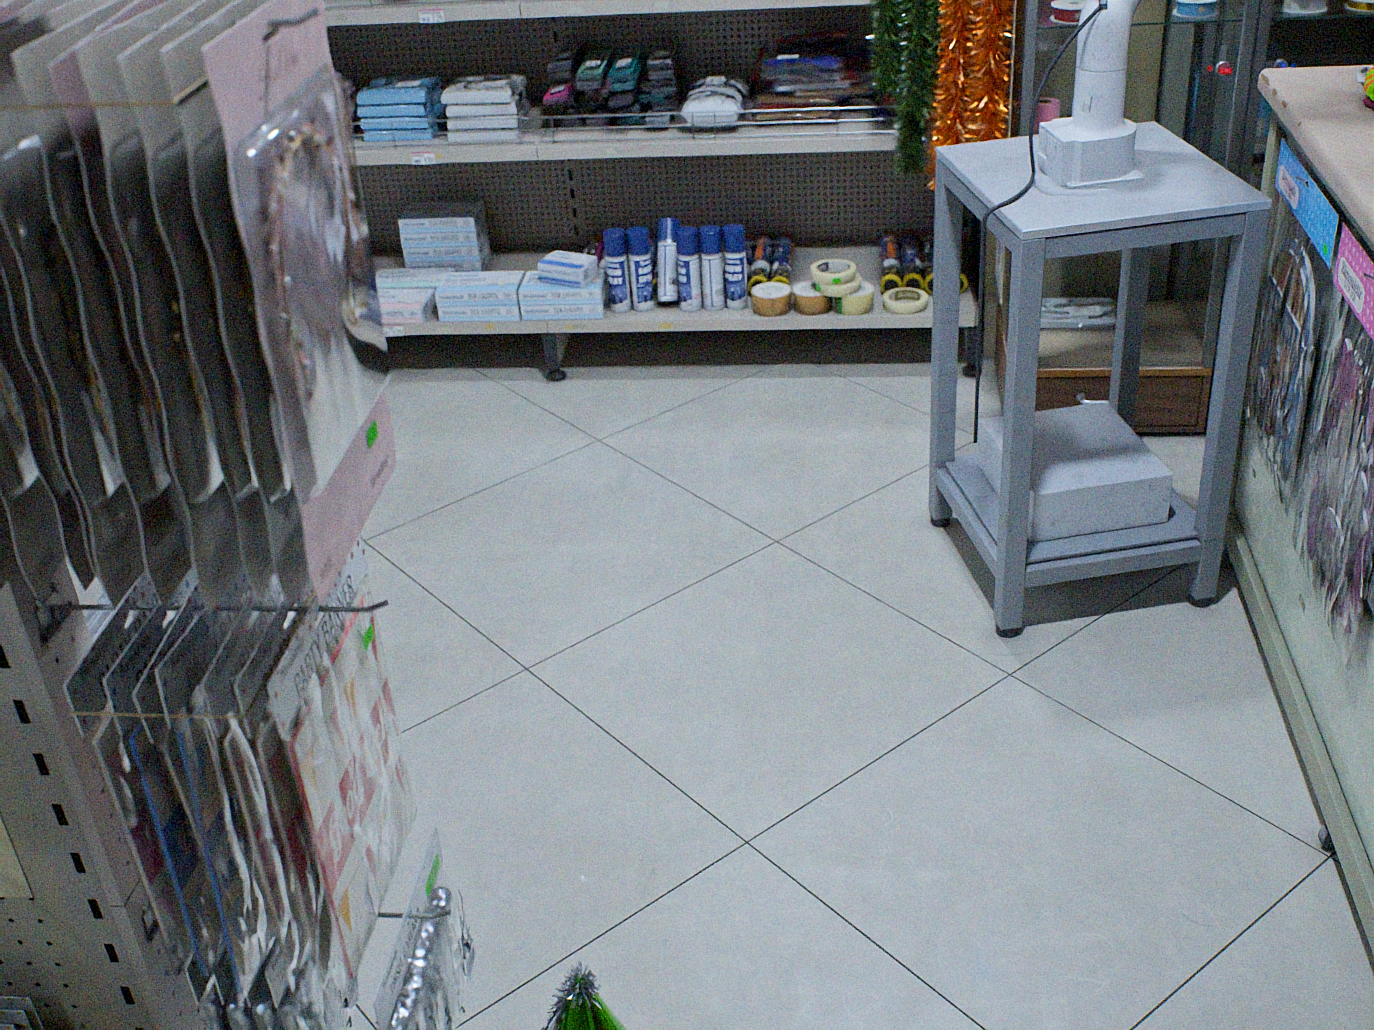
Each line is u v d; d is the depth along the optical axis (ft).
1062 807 7.637
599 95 11.628
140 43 2.603
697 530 10.098
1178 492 10.125
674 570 9.703
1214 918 6.955
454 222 12.478
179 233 2.767
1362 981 6.599
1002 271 10.624
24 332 2.884
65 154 2.724
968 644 8.842
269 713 3.587
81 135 2.662
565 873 7.461
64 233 2.727
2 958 4.109
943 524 9.925
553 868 7.495
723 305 11.775
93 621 8.347
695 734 8.303
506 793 7.989
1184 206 7.692
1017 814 7.614
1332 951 6.750
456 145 11.608
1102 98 7.878
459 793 8.012
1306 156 7.477
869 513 10.144
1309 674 7.637
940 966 6.817
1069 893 7.141
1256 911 6.975
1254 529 8.746
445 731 8.461
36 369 2.928
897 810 7.693
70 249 2.749
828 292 11.458
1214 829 7.439
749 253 12.362
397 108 11.655
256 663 3.313
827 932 7.030
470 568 9.875
